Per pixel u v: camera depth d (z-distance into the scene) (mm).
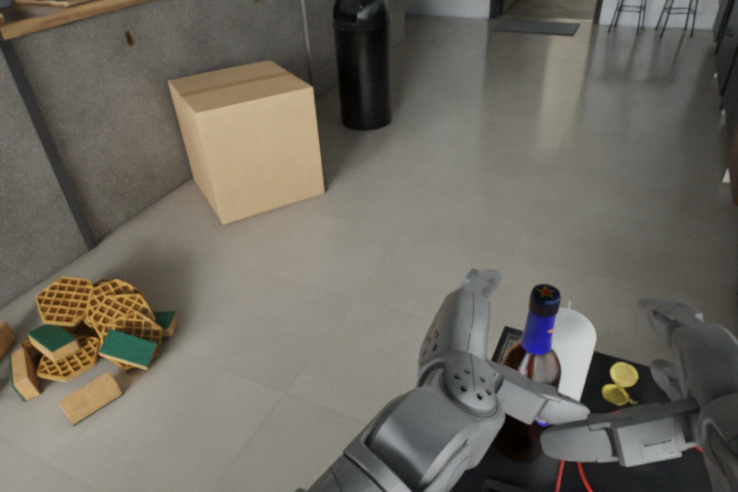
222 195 2276
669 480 564
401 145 2945
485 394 344
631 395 656
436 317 452
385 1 2840
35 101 1889
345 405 1513
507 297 1861
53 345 1602
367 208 2405
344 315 1825
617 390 662
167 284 2015
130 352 1626
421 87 3724
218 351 1713
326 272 2029
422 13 5593
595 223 2216
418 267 2027
